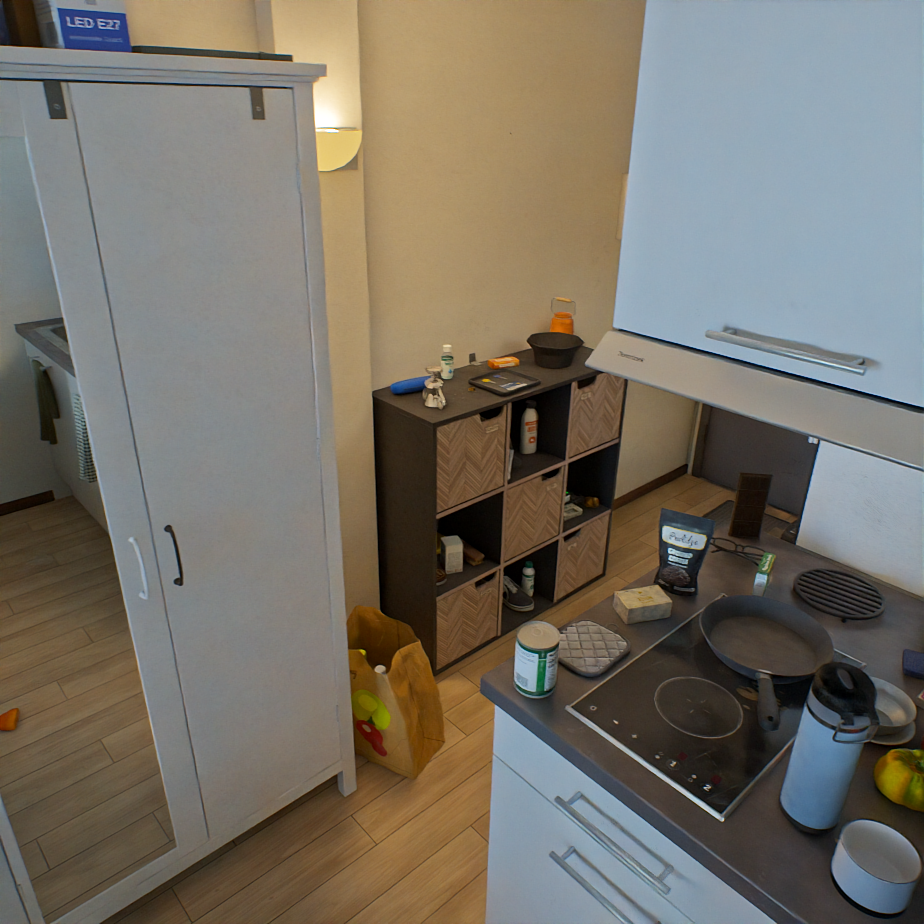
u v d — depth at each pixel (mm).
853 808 1116
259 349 1528
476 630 2726
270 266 1484
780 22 926
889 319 927
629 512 3767
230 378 1505
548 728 1250
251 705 1830
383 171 2239
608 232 3044
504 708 1328
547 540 2850
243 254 1438
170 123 1274
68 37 1128
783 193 980
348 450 2398
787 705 1299
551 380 2591
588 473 3120
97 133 1206
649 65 1068
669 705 1295
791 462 3702
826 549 1734
